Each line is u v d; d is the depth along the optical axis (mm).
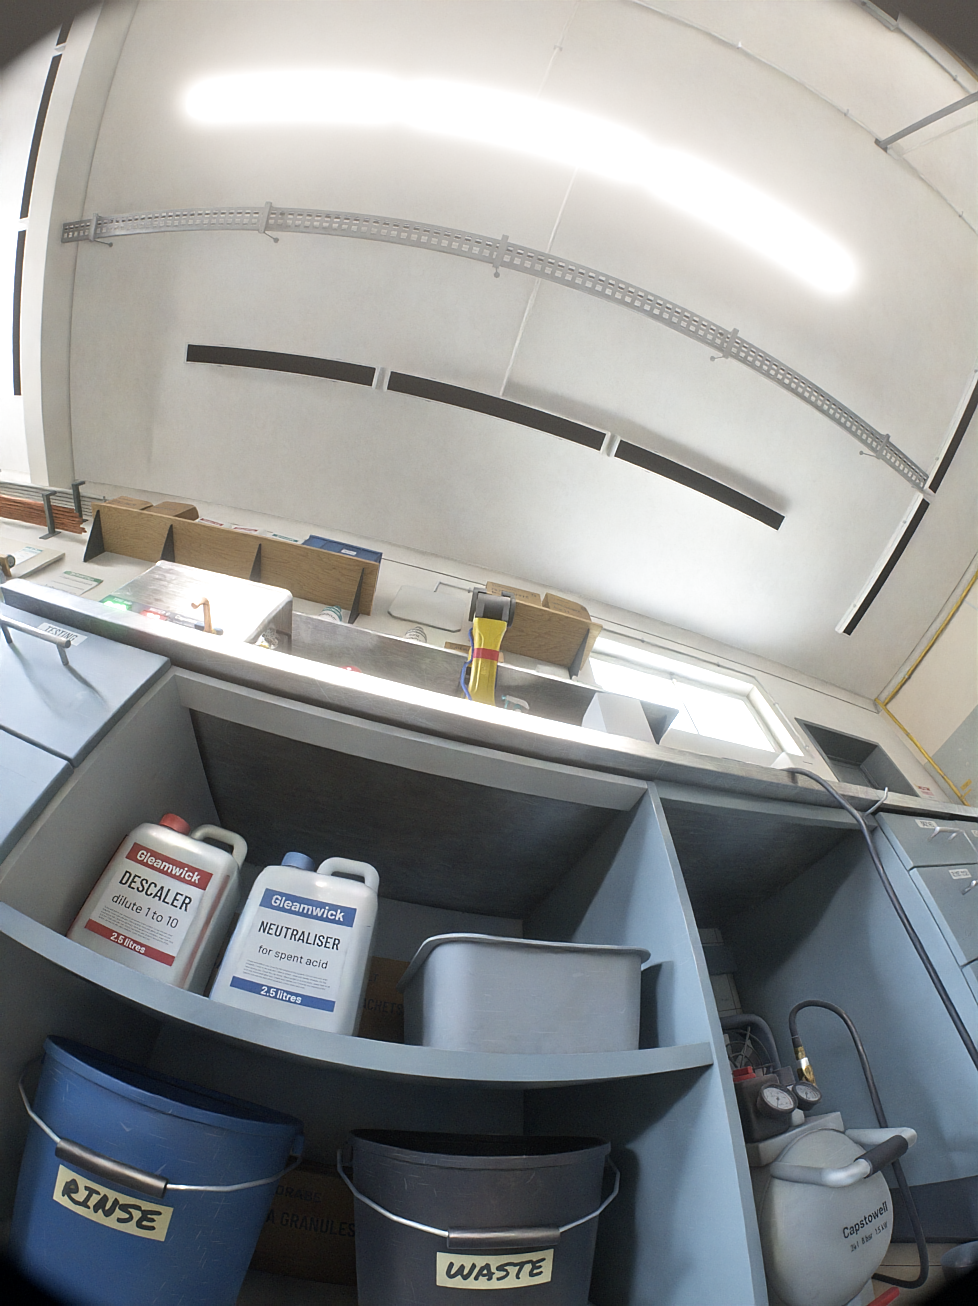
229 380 1845
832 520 2195
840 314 1485
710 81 828
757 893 881
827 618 2601
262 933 353
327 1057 233
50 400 1610
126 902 319
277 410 1966
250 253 1445
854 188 1025
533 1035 318
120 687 417
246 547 1662
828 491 2093
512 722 563
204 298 1556
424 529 2382
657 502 2240
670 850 499
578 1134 397
